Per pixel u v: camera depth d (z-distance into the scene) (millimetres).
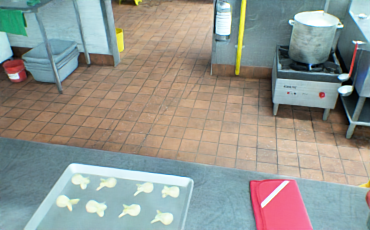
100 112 3018
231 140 2646
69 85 3453
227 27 3093
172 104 3116
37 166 1140
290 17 3082
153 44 4375
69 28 3664
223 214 957
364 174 2316
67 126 2842
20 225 939
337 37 3099
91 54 3793
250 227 920
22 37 3872
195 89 3352
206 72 3669
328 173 2327
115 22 5129
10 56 3873
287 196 968
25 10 2776
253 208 956
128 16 5373
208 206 982
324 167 2378
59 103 3158
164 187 1024
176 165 1130
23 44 3928
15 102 3183
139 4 5941
